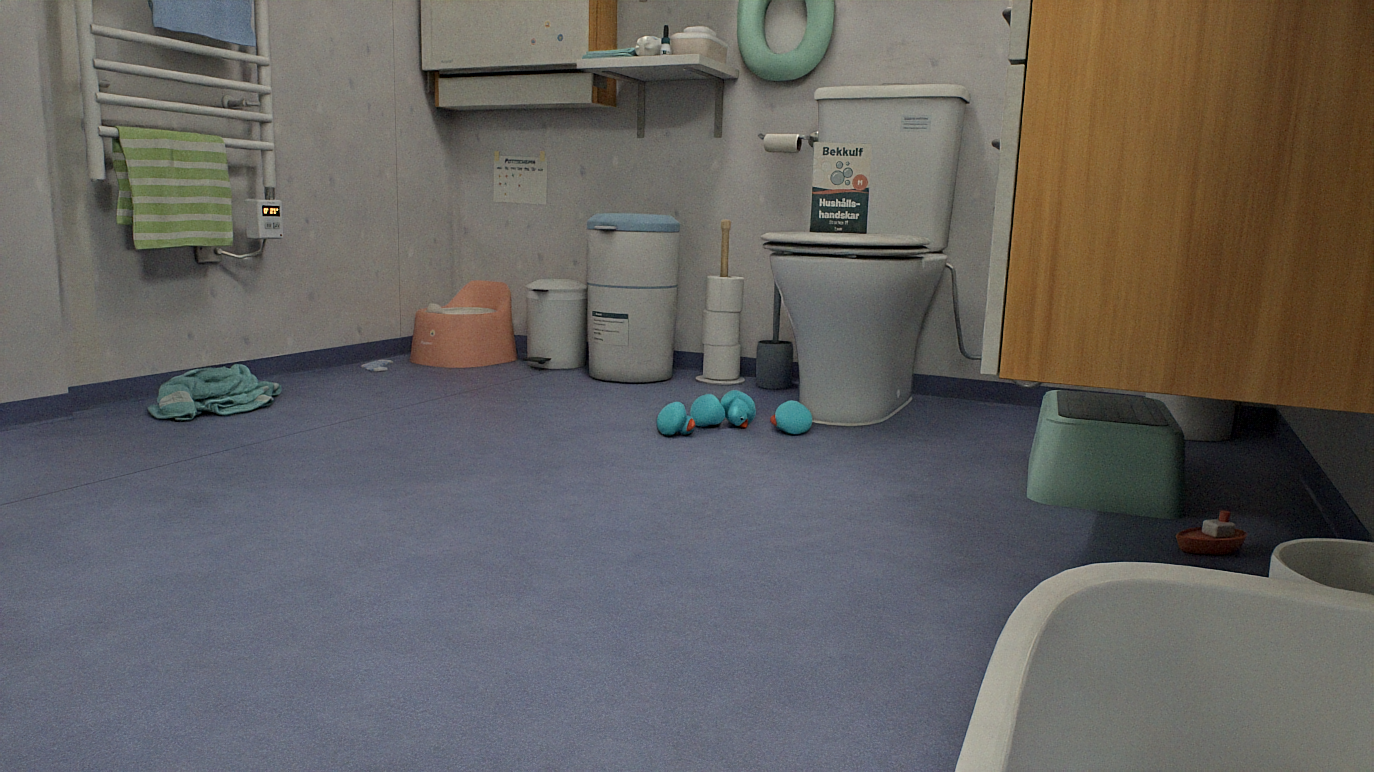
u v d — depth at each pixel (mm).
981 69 2501
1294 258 892
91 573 1238
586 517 1528
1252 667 717
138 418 2112
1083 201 961
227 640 1063
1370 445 1432
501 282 3098
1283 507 1702
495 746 871
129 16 2180
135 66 2104
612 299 2682
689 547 1406
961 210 2577
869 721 934
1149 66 918
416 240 3126
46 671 980
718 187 2862
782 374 2697
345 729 891
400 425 2124
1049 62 954
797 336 2241
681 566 1329
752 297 2870
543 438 2045
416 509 1542
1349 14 846
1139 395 2461
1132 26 919
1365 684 688
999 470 1898
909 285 2192
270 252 2605
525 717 922
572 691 975
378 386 2569
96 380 2200
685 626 1137
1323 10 854
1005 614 1200
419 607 1167
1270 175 890
